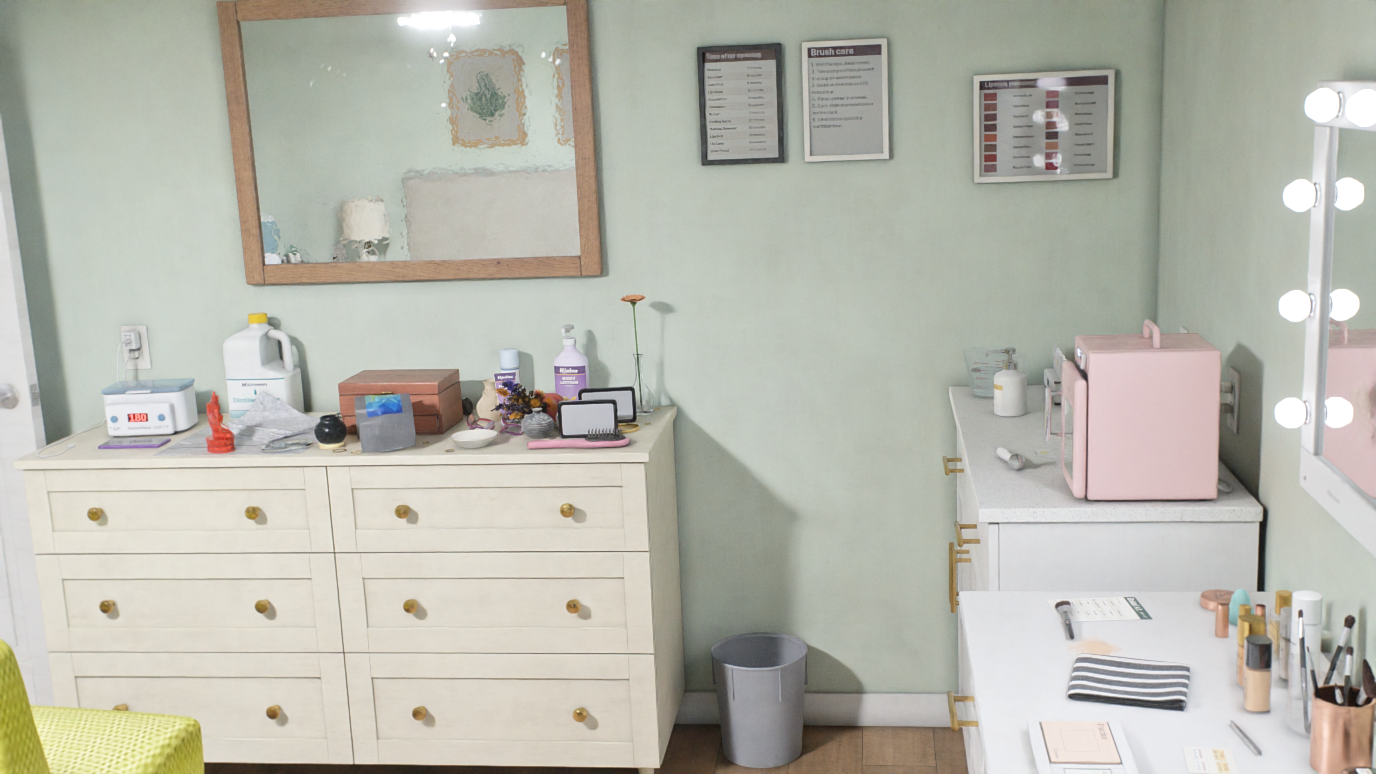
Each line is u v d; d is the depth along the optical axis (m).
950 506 3.718
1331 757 1.840
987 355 3.306
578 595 3.392
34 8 3.735
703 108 3.567
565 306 3.730
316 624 3.476
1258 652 2.010
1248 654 2.019
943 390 3.659
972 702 2.540
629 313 3.714
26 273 3.884
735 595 3.835
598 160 3.644
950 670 3.807
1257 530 2.573
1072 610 2.441
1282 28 2.431
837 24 3.509
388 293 3.778
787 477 3.753
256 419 3.711
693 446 3.765
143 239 3.827
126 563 3.502
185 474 3.437
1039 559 2.630
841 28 3.510
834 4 3.501
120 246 3.838
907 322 3.635
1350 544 2.122
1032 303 3.589
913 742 3.752
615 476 3.314
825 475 3.740
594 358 3.749
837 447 3.721
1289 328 2.415
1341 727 1.827
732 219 3.634
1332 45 2.168
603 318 3.724
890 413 3.687
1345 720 1.823
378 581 3.444
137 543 3.488
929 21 3.483
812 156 3.560
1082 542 2.614
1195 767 1.883
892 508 3.737
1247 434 2.701
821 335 3.667
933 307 3.620
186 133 3.755
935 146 3.540
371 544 3.418
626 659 3.402
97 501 3.487
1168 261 3.403
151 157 3.779
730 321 3.687
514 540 3.374
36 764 2.455
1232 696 2.090
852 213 3.596
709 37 3.551
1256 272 2.618
